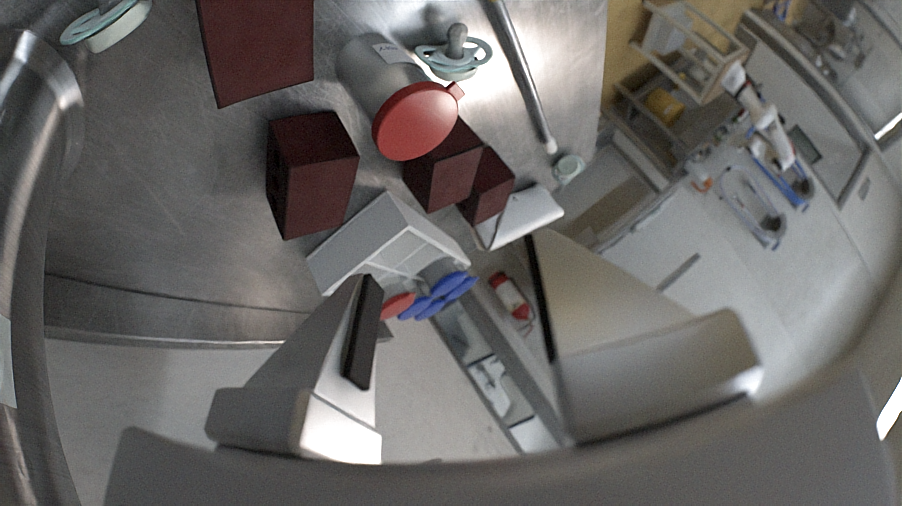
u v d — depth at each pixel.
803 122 2.551
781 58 2.351
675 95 2.570
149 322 0.227
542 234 0.070
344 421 0.056
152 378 0.250
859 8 2.289
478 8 0.223
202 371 0.319
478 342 2.401
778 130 1.404
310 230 0.249
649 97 2.321
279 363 0.062
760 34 2.420
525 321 2.458
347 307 0.071
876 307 1.491
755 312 2.008
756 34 2.481
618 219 2.519
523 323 2.562
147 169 0.166
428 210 0.329
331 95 0.222
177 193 0.198
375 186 0.339
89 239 0.161
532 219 0.515
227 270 0.298
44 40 0.058
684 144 2.095
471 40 0.237
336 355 0.062
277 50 0.126
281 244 0.322
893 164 1.499
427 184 0.304
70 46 0.076
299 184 0.204
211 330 0.296
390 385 0.681
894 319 1.165
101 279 0.191
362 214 0.354
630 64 2.229
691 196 2.370
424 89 0.166
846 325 1.624
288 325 0.420
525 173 0.516
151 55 0.118
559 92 0.379
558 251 0.064
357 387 0.065
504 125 0.377
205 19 0.094
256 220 0.274
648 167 2.528
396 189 0.364
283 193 0.208
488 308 2.410
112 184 0.152
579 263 0.059
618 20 1.707
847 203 1.806
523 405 2.210
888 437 0.597
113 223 0.171
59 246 0.140
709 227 2.275
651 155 2.131
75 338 0.151
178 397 0.266
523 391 2.015
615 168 2.610
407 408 0.671
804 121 2.527
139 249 0.204
